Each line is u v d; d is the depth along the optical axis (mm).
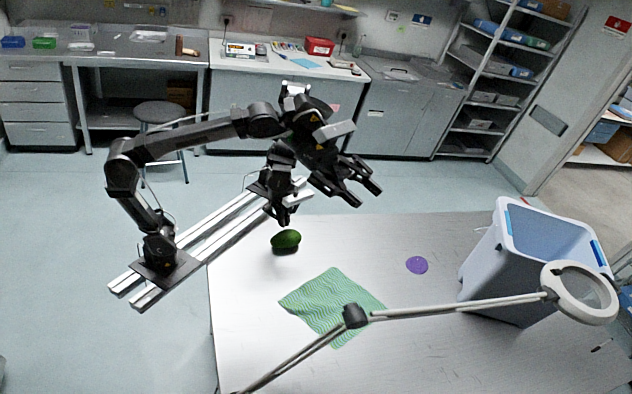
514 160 3632
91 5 2404
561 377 928
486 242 1062
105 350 1544
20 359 1394
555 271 672
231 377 786
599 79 2703
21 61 2006
